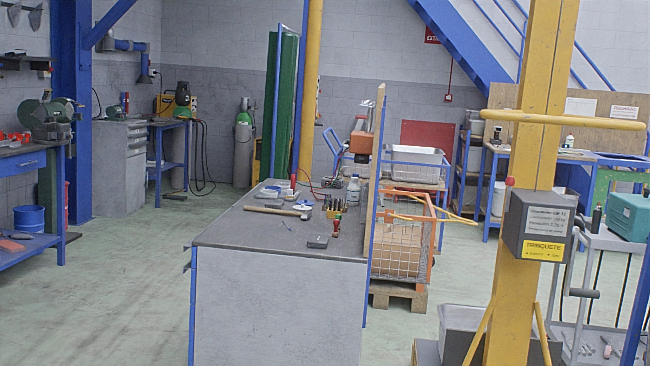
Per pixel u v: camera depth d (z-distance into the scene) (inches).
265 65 280.51
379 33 271.91
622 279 187.00
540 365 91.46
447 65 270.97
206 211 233.70
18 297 139.56
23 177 184.47
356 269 75.23
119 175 211.68
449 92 272.45
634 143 231.34
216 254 77.05
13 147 139.12
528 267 85.63
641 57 260.91
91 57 201.21
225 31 279.83
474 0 262.69
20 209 170.94
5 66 167.72
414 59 272.18
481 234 229.79
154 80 280.94
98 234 193.24
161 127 228.21
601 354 119.23
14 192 180.60
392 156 180.44
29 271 156.47
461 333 92.00
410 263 148.24
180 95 262.37
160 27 282.27
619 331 130.45
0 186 173.64
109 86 235.99
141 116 243.84
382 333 134.73
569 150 228.66
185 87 265.00
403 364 120.89
